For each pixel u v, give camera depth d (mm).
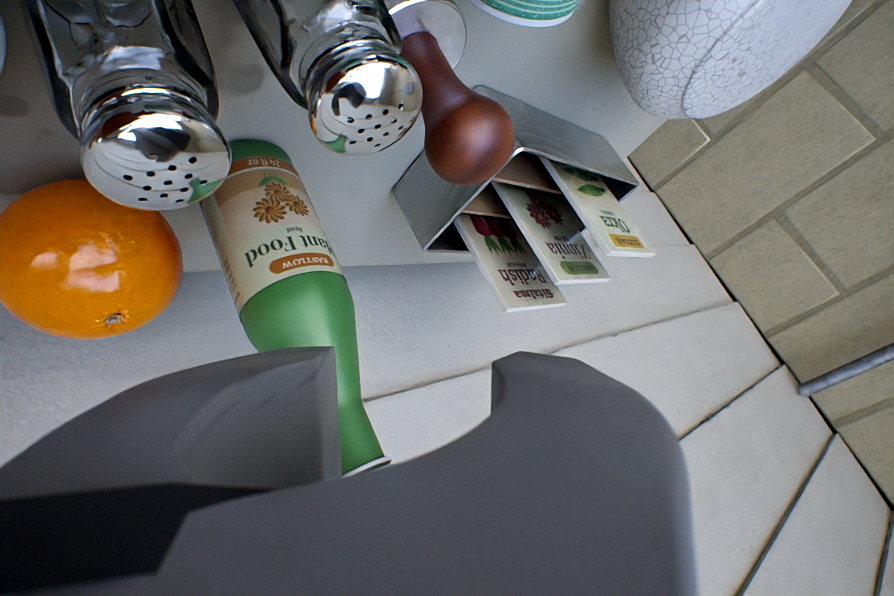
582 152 364
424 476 54
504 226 403
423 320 490
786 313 1029
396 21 227
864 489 909
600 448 60
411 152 339
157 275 233
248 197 247
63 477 54
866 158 926
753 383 897
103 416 68
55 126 216
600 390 82
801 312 1012
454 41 252
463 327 520
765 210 1042
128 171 132
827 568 670
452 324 512
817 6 251
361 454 217
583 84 361
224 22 210
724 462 669
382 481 53
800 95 987
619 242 350
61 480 53
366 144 164
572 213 463
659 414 72
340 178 329
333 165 316
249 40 222
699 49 251
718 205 1103
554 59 324
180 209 289
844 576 687
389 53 149
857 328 952
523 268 382
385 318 461
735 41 247
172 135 131
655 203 1154
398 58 150
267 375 90
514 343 557
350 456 217
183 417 67
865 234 935
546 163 358
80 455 58
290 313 227
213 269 351
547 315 626
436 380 459
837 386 980
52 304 211
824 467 850
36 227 206
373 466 215
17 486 52
